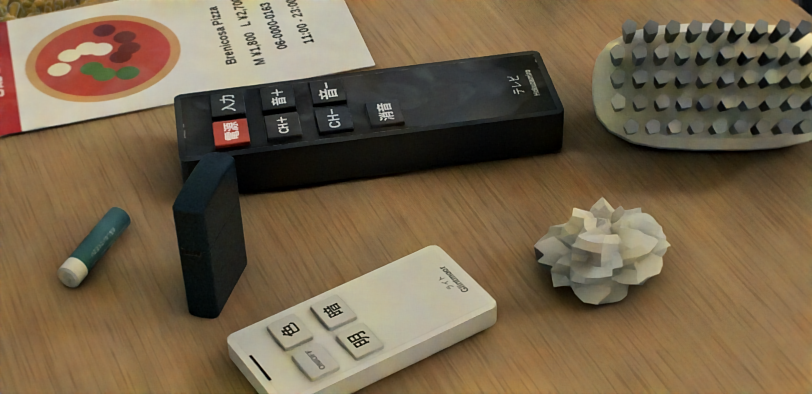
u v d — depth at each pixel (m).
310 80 0.700
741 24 0.656
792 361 0.584
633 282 0.604
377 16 0.782
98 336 0.608
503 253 0.639
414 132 0.667
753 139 0.673
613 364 0.587
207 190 0.589
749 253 0.633
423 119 0.673
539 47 0.756
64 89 0.740
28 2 1.512
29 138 0.712
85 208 0.671
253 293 0.625
